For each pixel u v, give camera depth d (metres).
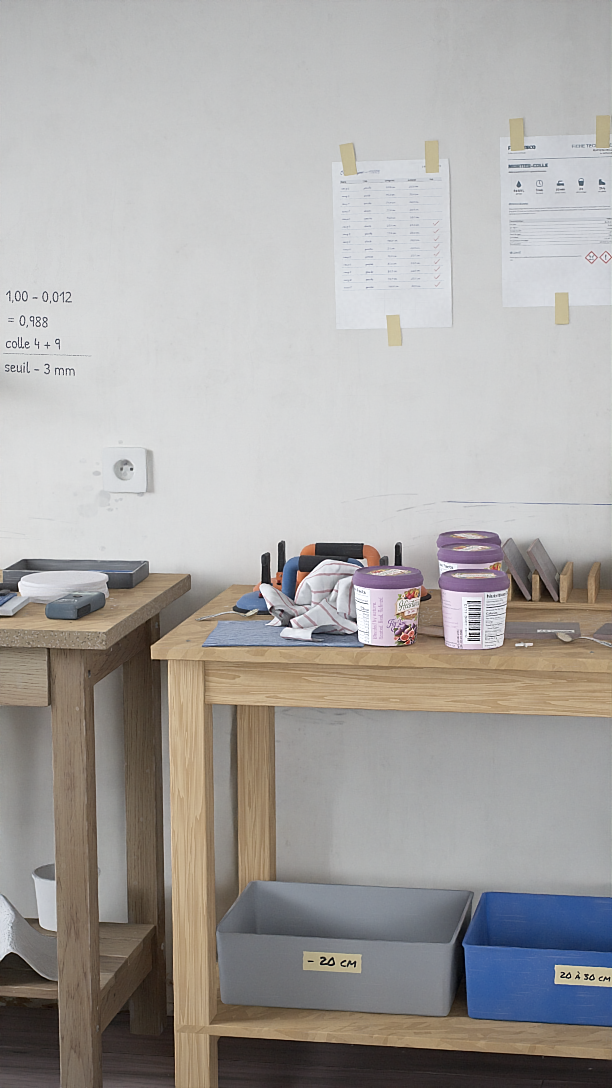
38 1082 4.179
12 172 4.318
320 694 3.771
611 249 4.133
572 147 4.119
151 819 4.339
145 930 4.328
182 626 3.941
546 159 4.131
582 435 4.194
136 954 4.237
